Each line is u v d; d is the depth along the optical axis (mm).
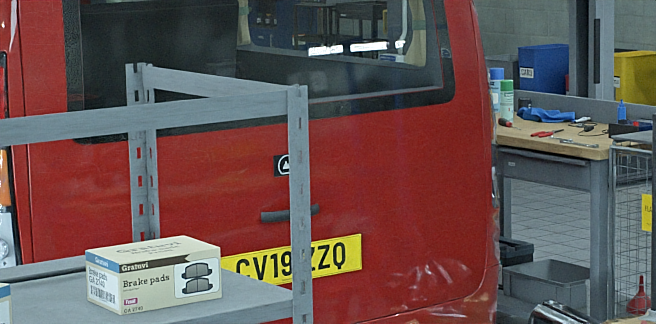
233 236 4704
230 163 4679
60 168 4391
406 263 5104
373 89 5734
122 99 5792
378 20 15957
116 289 2346
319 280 4908
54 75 4374
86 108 5715
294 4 15973
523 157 6635
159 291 2374
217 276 2427
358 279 4993
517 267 7062
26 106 4338
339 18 16489
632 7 13151
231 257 4697
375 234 5019
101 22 5649
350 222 4956
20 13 4336
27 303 2427
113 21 5676
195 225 4629
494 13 14539
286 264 4817
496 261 5388
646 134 6268
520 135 6658
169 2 5818
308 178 2406
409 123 5072
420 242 5135
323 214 4887
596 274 6359
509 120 7032
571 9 11266
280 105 2365
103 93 5738
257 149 4729
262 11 16659
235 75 6478
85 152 4426
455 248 5236
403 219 5083
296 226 2404
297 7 16330
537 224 9336
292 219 2398
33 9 4350
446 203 5196
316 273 4886
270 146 4755
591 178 6322
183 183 4596
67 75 4392
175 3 5826
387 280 5061
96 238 4463
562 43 13866
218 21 5936
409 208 5095
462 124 5220
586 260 8382
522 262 7137
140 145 2799
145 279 2359
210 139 4636
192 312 2352
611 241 6295
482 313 5360
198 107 2282
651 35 13016
